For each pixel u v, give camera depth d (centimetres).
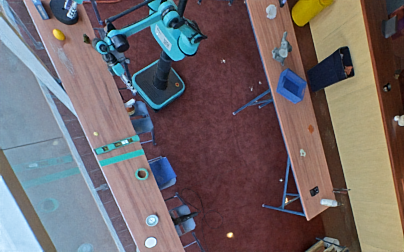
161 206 173.8
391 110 355.9
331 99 425.7
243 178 336.3
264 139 356.3
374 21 327.4
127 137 161.0
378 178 402.7
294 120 247.8
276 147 369.5
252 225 345.7
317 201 268.9
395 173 364.6
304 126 256.1
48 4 137.5
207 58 304.1
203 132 302.0
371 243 470.9
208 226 307.1
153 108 257.6
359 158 420.8
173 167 281.4
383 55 341.5
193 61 293.8
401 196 376.2
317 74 387.6
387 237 432.0
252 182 344.9
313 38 410.8
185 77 288.4
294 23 388.3
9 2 193.1
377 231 446.7
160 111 272.6
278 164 372.2
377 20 331.6
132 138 161.4
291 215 388.8
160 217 173.5
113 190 156.7
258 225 351.7
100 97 152.2
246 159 338.8
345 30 357.3
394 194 388.0
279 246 375.0
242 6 332.5
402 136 376.1
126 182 160.9
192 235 295.3
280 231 375.8
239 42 330.4
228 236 323.7
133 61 256.5
